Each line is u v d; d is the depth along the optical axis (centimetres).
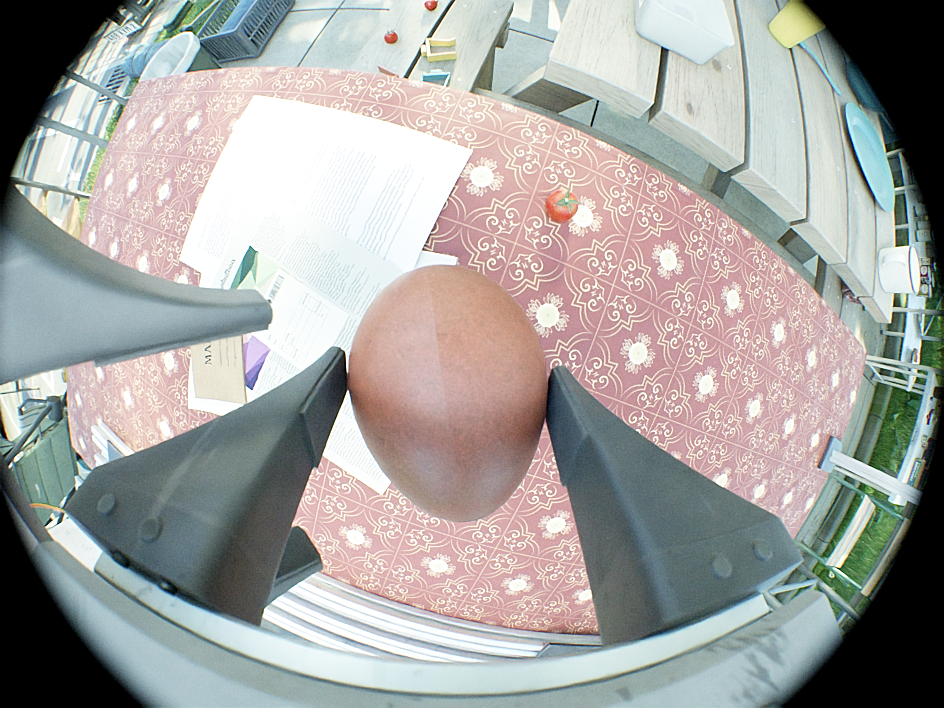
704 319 30.3
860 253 25.8
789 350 30.2
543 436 32.0
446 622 34.0
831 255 27.9
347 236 30.1
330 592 32.3
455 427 7.1
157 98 28.0
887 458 87.8
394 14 51.1
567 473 7.4
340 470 33.0
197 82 27.9
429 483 7.6
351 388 8.3
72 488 61.2
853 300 51.9
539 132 28.7
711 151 27.7
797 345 30.1
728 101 24.9
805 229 28.0
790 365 30.5
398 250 30.2
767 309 29.8
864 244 25.5
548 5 88.0
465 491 7.7
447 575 34.3
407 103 28.6
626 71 25.3
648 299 30.3
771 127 24.8
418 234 29.9
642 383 31.2
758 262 29.2
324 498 33.5
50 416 55.6
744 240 29.0
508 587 34.4
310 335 31.2
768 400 31.0
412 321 7.5
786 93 23.7
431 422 7.1
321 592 32.0
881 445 93.1
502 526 33.3
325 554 34.5
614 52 25.0
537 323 30.8
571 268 30.2
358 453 32.6
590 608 34.8
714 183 58.3
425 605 35.1
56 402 58.1
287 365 31.7
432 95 28.4
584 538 6.0
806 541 113.6
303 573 6.7
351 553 34.3
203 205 30.0
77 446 35.5
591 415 7.3
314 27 90.9
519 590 34.4
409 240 30.0
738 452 31.9
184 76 27.7
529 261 30.2
